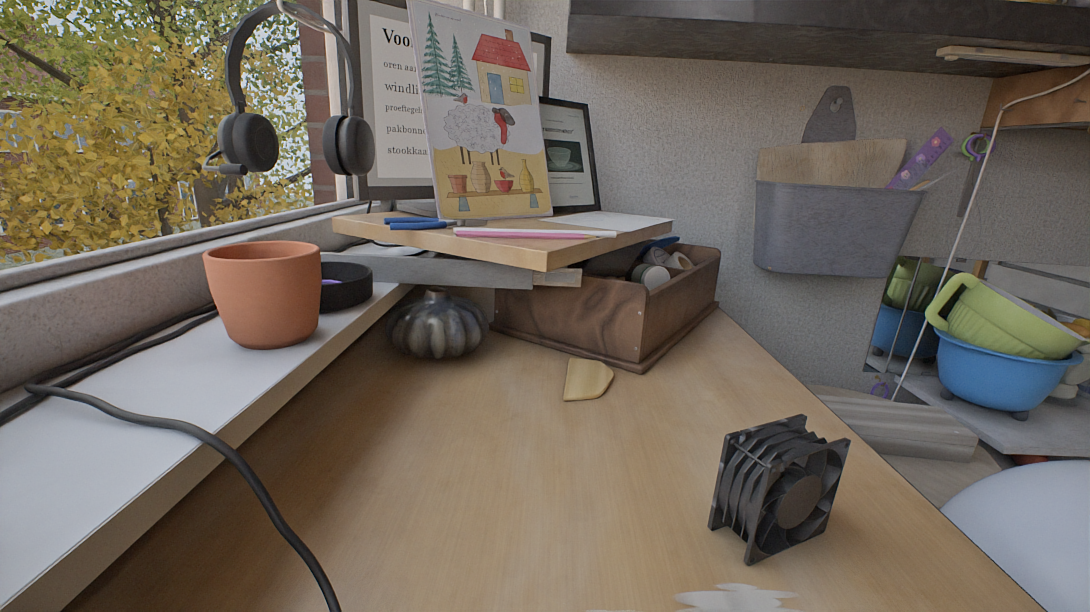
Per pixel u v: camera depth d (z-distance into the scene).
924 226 0.980
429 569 0.299
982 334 0.864
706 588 0.294
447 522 0.339
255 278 0.346
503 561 0.308
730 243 1.004
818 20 0.648
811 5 0.642
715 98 0.919
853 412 0.802
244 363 0.351
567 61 0.907
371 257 0.577
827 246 0.877
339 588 0.283
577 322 0.635
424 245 0.574
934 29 0.646
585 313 0.625
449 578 0.294
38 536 0.187
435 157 0.637
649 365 0.607
